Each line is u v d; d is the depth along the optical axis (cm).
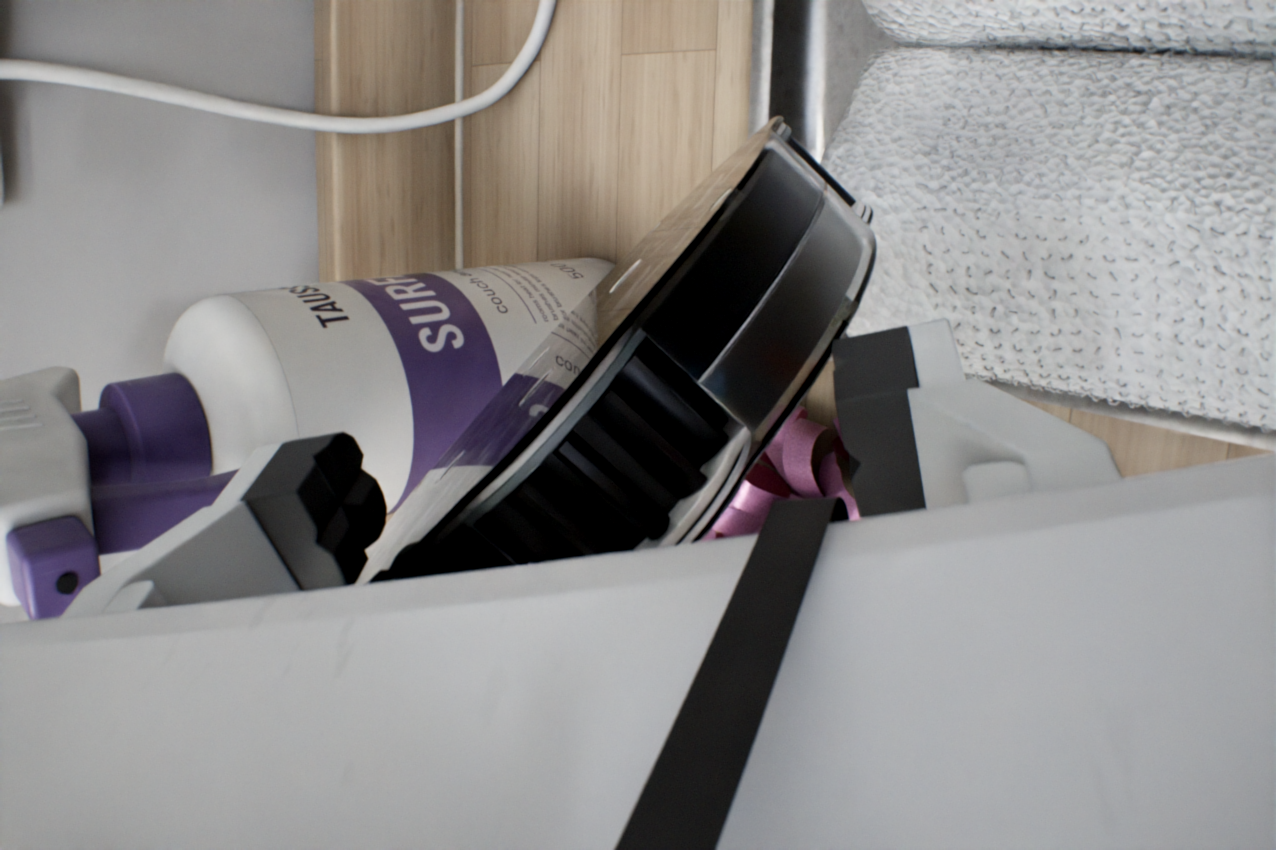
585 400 10.2
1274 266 15.8
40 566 17.2
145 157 31.8
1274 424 18.3
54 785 7.3
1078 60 19.2
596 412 10.5
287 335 24.1
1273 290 16.1
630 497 10.4
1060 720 5.4
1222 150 16.3
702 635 6.8
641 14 32.0
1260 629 5.4
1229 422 19.4
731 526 30.8
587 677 6.8
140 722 7.7
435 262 40.1
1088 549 6.4
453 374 27.2
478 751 6.5
